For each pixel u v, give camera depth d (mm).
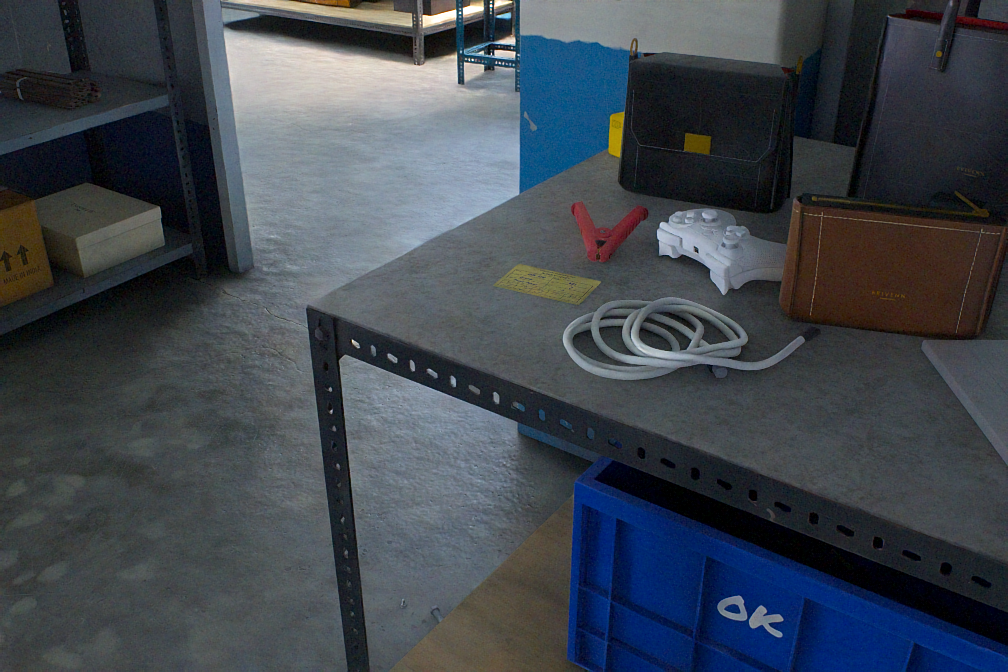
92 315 2721
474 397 928
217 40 2642
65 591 1772
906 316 944
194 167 2879
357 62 5271
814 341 948
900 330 953
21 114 2494
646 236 1172
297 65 5223
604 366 895
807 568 1075
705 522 1612
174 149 2902
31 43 3133
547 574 1529
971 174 1122
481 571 1824
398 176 3694
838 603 1053
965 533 700
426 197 3502
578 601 1305
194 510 1978
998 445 783
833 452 789
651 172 1266
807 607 1098
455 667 1365
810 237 941
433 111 4446
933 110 1132
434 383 953
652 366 894
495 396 2352
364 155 3910
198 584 1791
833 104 1714
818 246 942
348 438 2201
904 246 920
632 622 1277
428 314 999
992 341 924
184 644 1663
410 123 4286
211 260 3017
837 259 941
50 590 1774
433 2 5344
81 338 2606
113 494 2022
